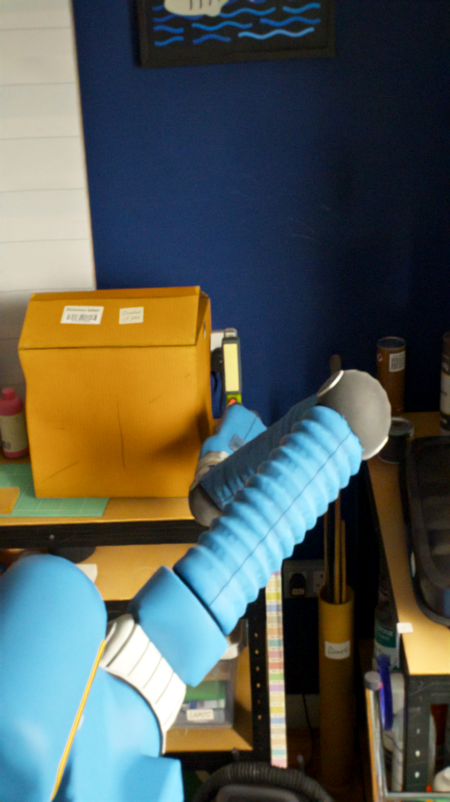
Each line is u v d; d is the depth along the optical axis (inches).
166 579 43.83
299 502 46.08
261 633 76.82
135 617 44.50
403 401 82.12
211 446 66.52
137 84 81.63
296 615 100.51
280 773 71.76
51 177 81.34
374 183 83.82
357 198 84.36
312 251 86.27
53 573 32.21
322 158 83.23
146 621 43.16
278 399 91.66
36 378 73.48
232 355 79.55
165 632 43.09
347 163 83.30
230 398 80.87
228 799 71.62
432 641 58.24
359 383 48.34
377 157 83.00
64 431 74.98
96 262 87.49
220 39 78.86
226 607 43.94
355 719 104.39
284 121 82.23
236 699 86.86
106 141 83.48
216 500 60.10
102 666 41.76
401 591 63.05
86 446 75.13
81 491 76.64
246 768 72.44
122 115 82.62
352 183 83.90
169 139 83.19
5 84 79.28
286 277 87.25
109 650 42.17
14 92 79.43
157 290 74.91
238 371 80.11
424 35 79.24
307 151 83.07
